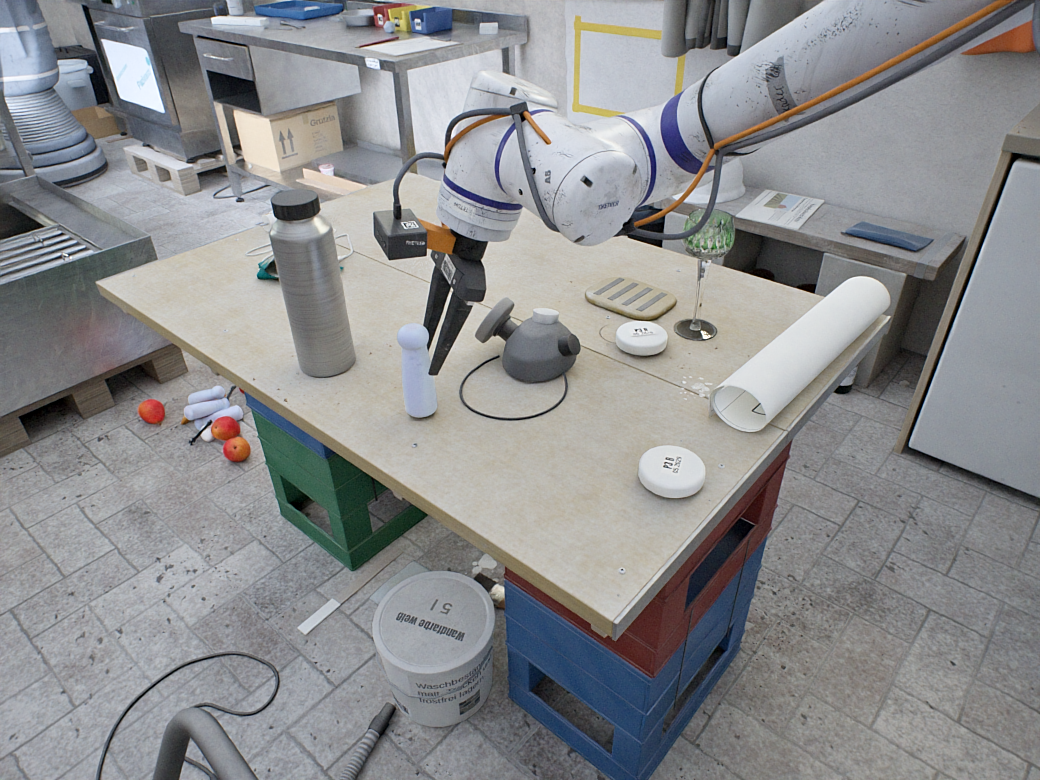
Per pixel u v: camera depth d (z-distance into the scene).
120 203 3.803
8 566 1.767
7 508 1.934
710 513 0.845
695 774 1.324
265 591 1.688
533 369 1.059
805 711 1.420
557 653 1.237
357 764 1.329
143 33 3.473
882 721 1.400
